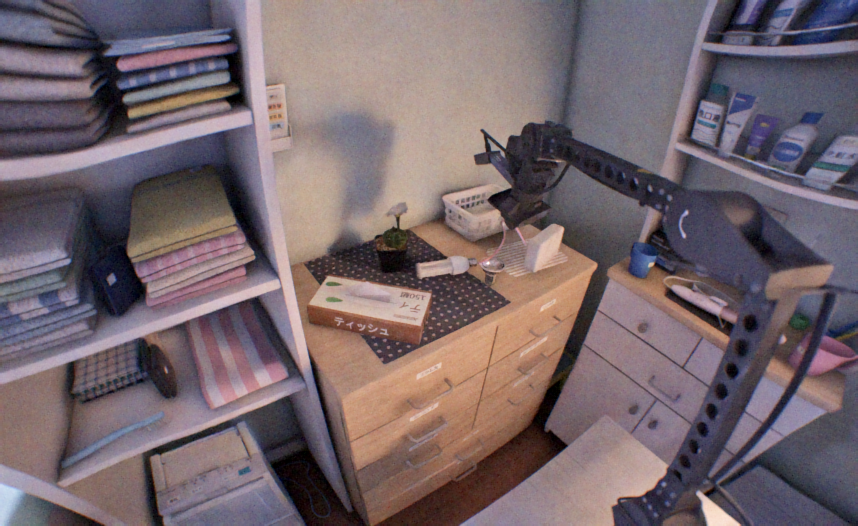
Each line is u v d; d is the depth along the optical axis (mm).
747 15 730
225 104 462
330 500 1299
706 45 749
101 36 515
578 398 1340
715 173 983
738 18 743
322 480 1370
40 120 327
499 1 964
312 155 905
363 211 1079
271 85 741
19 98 320
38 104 327
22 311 397
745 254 260
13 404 503
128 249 466
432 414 944
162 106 405
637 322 1049
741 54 716
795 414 714
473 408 1079
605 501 551
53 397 592
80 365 677
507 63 1102
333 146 925
